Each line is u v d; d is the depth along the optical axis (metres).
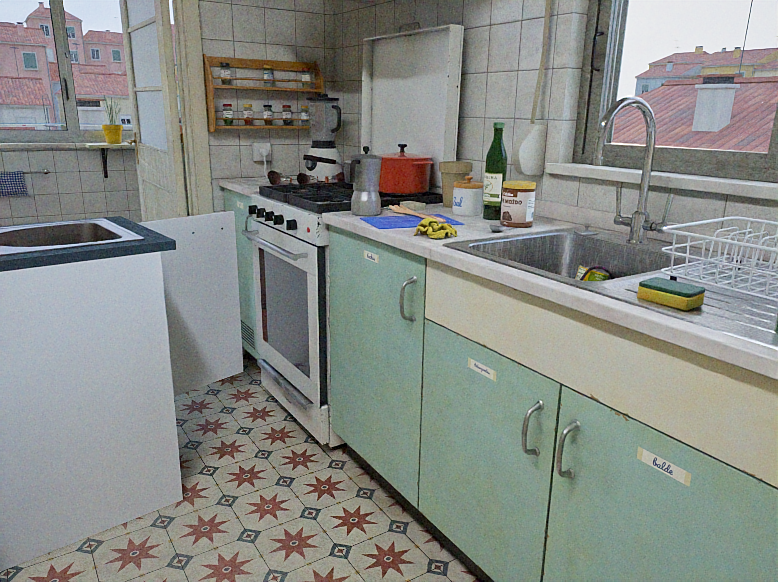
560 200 1.931
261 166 2.949
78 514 1.782
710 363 0.957
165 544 1.789
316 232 2.004
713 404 0.963
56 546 1.763
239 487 2.058
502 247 1.606
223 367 2.584
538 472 1.321
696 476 1.006
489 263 1.360
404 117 2.458
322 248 2.041
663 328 0.994
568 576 1.290
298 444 2.324
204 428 2.429
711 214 1.532
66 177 4.387
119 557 1.736
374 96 2.625
